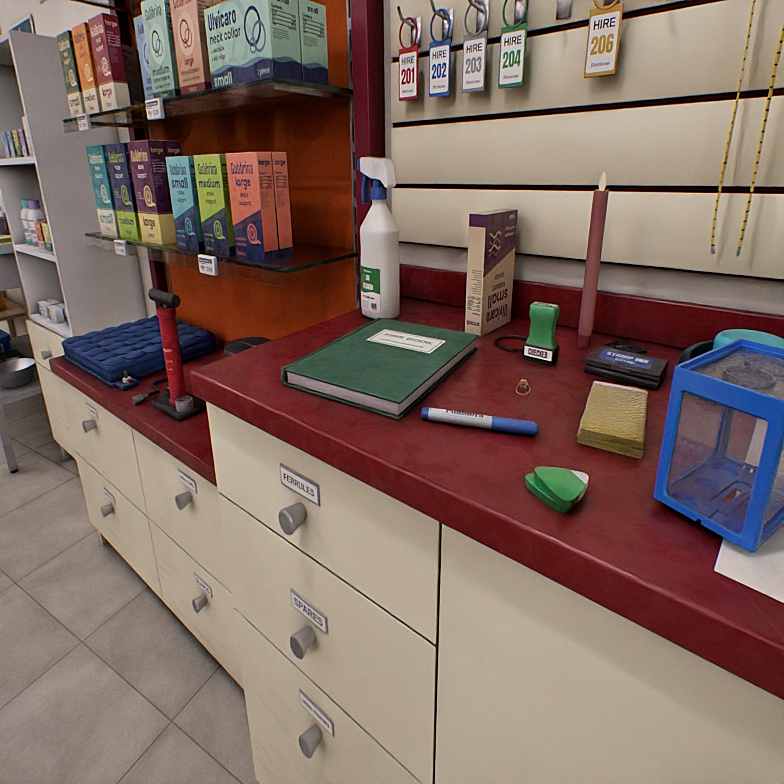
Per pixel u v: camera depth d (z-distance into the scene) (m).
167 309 1.145
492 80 0.850
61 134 1.680
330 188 1.161
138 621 1.500
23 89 1.575
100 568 1.704
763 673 0.306
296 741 0.830
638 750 0.400
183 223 1.186
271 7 0.842
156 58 1.094
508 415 0.573
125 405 1.251
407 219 1.037
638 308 0.789
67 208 1.732
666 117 0.700
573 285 0.864
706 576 0.346
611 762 0.420
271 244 1.016
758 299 0.698
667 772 0.388
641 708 0.389
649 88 0.705
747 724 0.339
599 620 0.395
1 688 1.313
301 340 0.837
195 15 0.968
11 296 3.411
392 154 1.023
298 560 0.684
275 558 0.726
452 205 0.959
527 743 0.480
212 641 1.249
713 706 0.351
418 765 0.611
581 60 0.754
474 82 0.843
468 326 0.848
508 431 0.531
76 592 1.609
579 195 0.802
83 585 1.635
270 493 0.690
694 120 0.680
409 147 0.992
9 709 1.261
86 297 1.832
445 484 0.452
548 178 0.828
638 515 0.407
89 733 1.204
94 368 1.409
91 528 1.896
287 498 0.664
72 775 1.120
